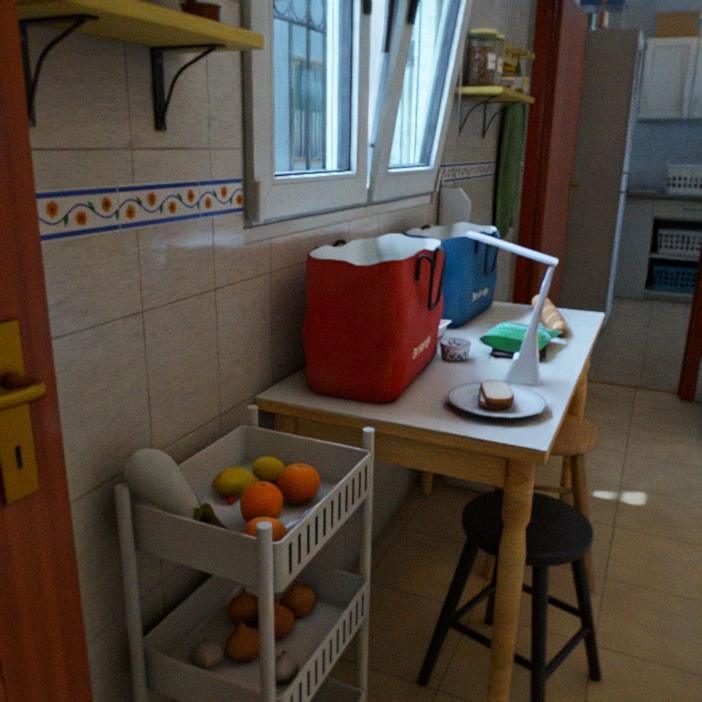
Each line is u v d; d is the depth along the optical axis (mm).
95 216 982
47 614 780
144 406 1136
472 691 1660
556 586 2065
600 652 1794
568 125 4089
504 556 1332
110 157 993
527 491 1283
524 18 3322
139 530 1071
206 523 1118
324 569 1374
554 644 1822
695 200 6091
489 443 1257
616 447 3033
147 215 1081
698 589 2057
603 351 4462
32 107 846
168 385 1187
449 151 2490
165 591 1258
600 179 4521
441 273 1543
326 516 1102
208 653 1203
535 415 1372
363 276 1345
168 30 877
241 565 999
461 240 1932
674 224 6281
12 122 654
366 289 1347
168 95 1055
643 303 5867
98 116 962
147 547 1073
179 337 1197
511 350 1729
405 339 1400
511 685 1680
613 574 2126
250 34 1010
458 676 1707
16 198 670
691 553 2241
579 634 1618
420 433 1310
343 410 1382
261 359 1464
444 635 1634
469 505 1626
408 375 1474
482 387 1412
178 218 1152
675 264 6244
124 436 1101
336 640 1218
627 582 2088
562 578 2104
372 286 1341
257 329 1433
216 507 1214
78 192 948
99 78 954
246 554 990
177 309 1182
